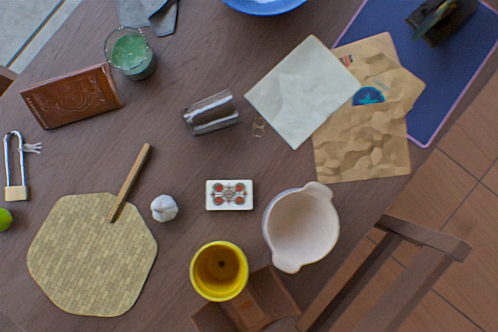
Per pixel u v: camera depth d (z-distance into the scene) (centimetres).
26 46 171.1
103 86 89.8
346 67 93.9
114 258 92.6
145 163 93.8
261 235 93.2
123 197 92.1
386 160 93.7
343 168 93.6
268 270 88.3
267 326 92.2
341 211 93.4
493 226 168.0
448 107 93.9
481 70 94.5
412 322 166.6
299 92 94.2
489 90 170.0
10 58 170.9
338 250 93.1
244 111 94.3
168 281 92.9
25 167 93.8
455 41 94.4
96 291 92.4
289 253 89.4
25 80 94.6
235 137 94.0
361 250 167.6
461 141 169.2
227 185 92.0
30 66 94.7
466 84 94.0
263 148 93.9
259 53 94.7
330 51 94.2
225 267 91.9
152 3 92.7
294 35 94.9
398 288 83.7
